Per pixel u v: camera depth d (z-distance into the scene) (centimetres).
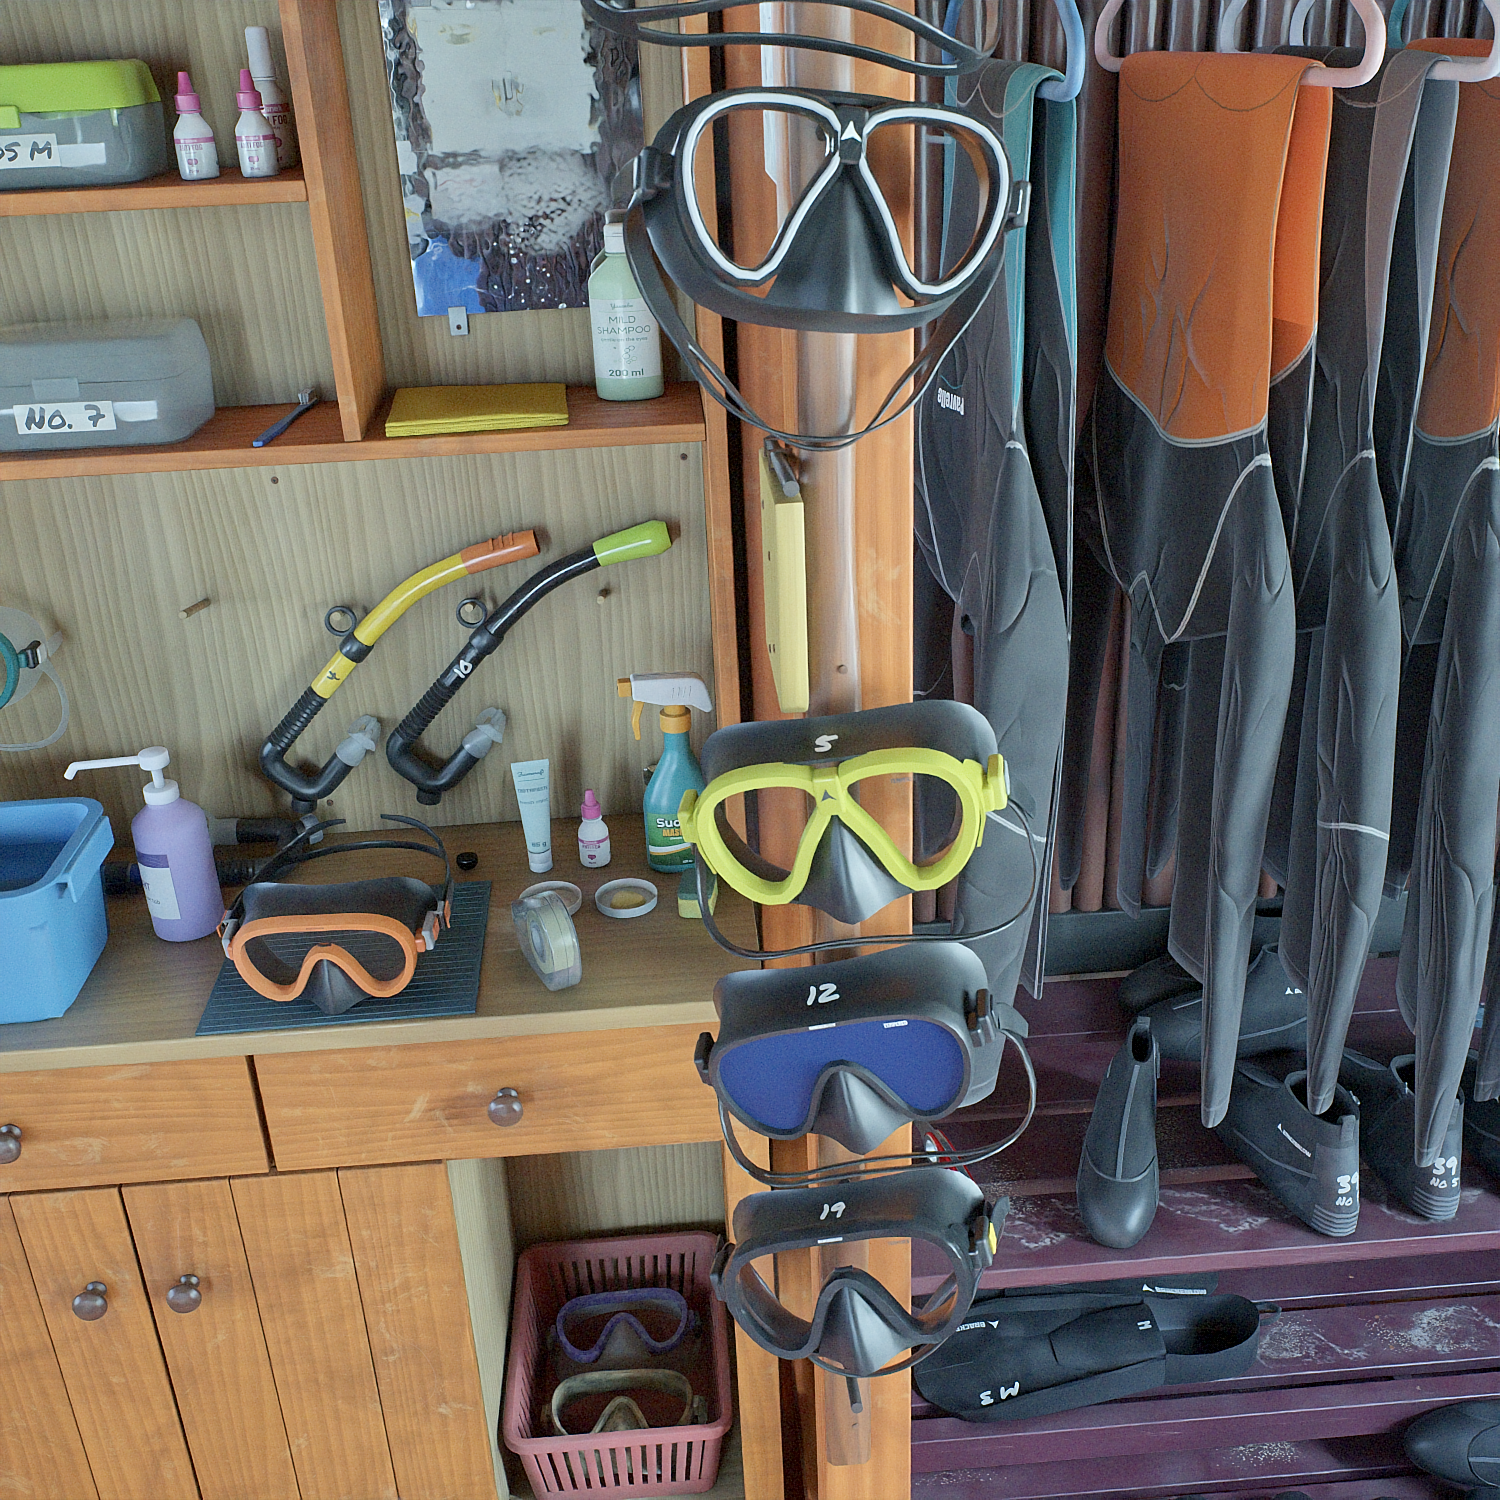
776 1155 192.5
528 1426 191.4
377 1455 173.2
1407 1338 195.6
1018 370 110.7
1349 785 119.6
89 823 155.9
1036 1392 185.1
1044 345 113.2
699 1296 211.8
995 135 77.8
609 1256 209.4
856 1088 101.5
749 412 89.3
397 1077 152.6
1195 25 156.1
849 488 92.3
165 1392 167.4
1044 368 113.8
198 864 161.4
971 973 103.5
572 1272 209.8
